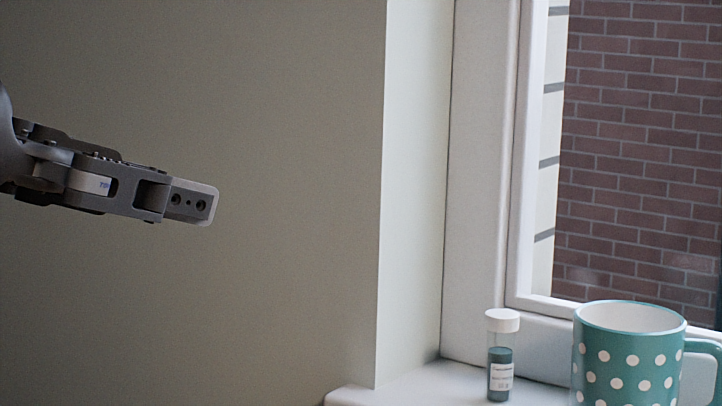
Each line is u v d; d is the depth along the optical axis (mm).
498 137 989
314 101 966
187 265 1078
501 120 984
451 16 993
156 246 1097
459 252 1028
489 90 986
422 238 1007
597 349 851
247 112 1009
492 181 999
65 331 1190
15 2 1154
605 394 854
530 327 1000
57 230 1172
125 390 1153
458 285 1034
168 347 1109
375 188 946
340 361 995
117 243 1126
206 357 1083
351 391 974
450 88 1009
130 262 1120
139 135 1086
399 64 938
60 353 1200
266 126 999
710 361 915
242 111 1012
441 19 981
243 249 1036
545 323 992
